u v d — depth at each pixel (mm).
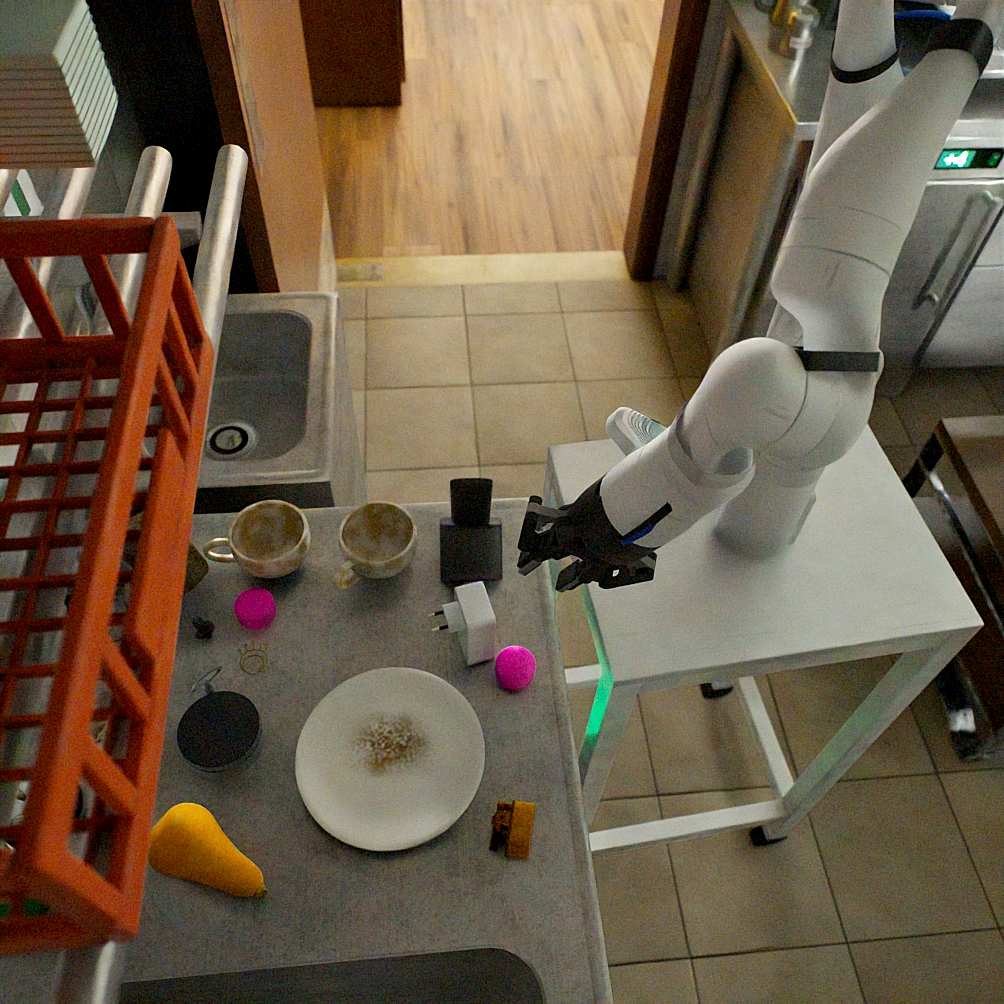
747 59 2189
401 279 2801
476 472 2326
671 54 2274
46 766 294
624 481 669
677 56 2270
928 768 1876
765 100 2090
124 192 1503
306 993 907
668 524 661
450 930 840
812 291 540
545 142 3330
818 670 2008
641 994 1593
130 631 384
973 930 1684
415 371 2549
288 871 867
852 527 1129
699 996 1595
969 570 1996
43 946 345
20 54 515
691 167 2543
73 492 499
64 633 325
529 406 2481
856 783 1849
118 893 342
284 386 1480
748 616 1042
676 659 1003
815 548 1107
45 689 973
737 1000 1594
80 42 555
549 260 2890
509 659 988
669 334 2690
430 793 908
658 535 674
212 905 845
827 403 544
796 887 1717
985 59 525
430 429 2412
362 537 1096
